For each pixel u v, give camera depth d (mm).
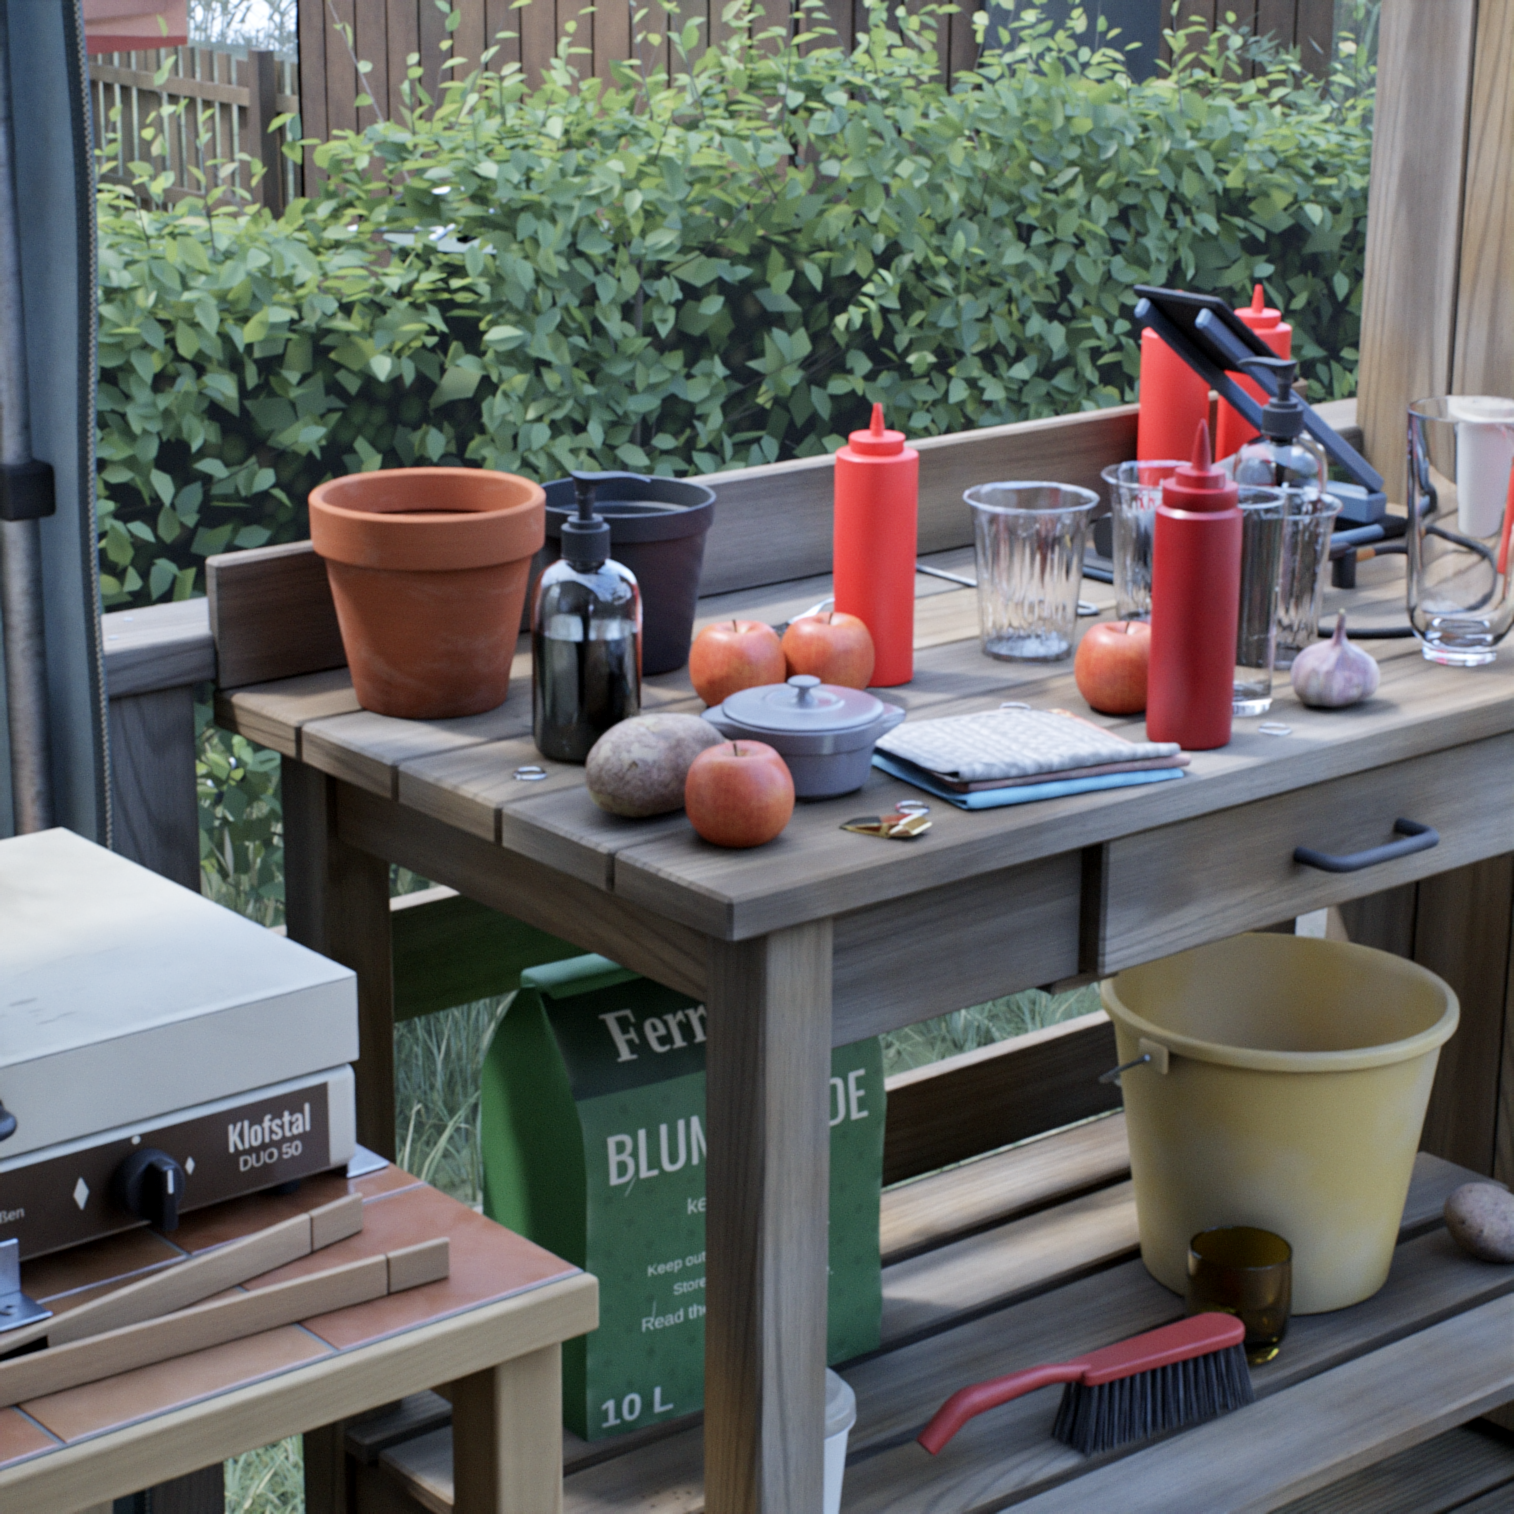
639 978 2444
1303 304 6105
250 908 5863
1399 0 2913
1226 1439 2459
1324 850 2274
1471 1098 3069
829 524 2642
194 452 5075
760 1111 2008
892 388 5661
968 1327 2625
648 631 2353
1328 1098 2564
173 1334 1699
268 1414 1674
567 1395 2456
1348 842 2288
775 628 2487
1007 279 5840
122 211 5319
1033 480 2772
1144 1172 2672
